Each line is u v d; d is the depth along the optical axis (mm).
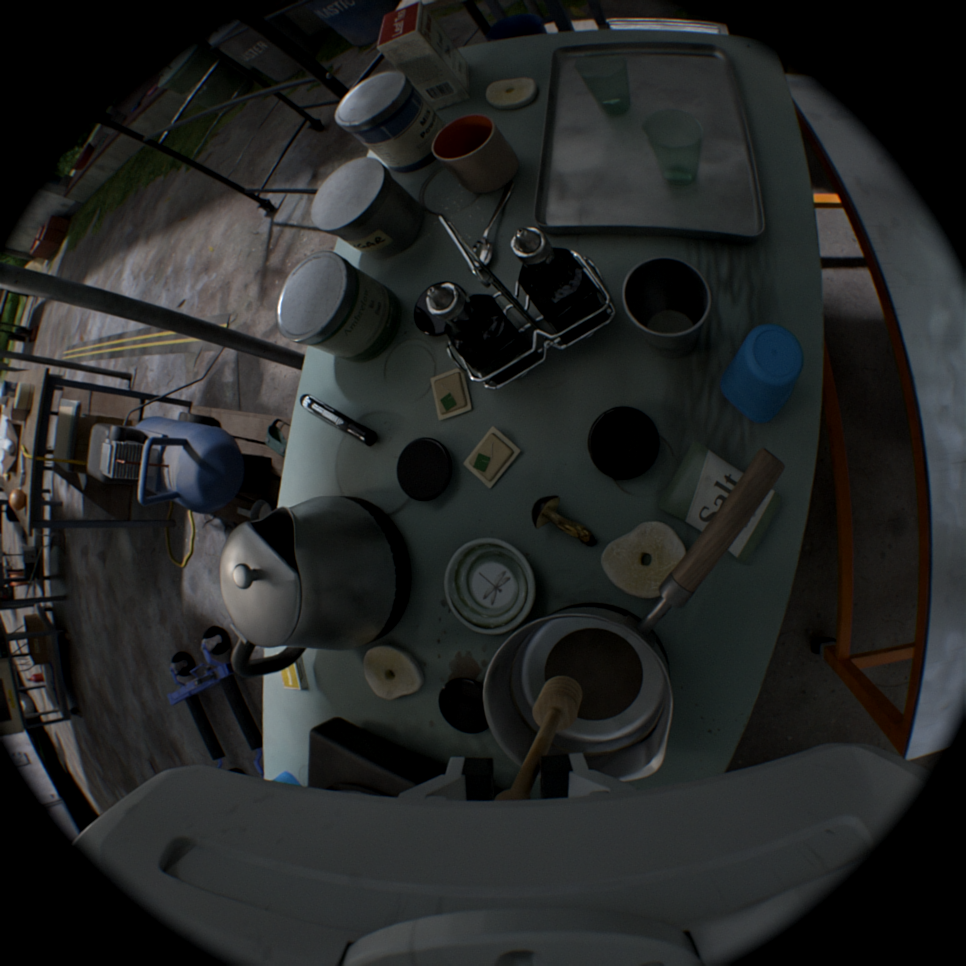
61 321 3379
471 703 476
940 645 364
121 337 2405
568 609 410
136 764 2375
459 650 500
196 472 1148
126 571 2226
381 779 452
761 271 377
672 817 81
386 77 423
